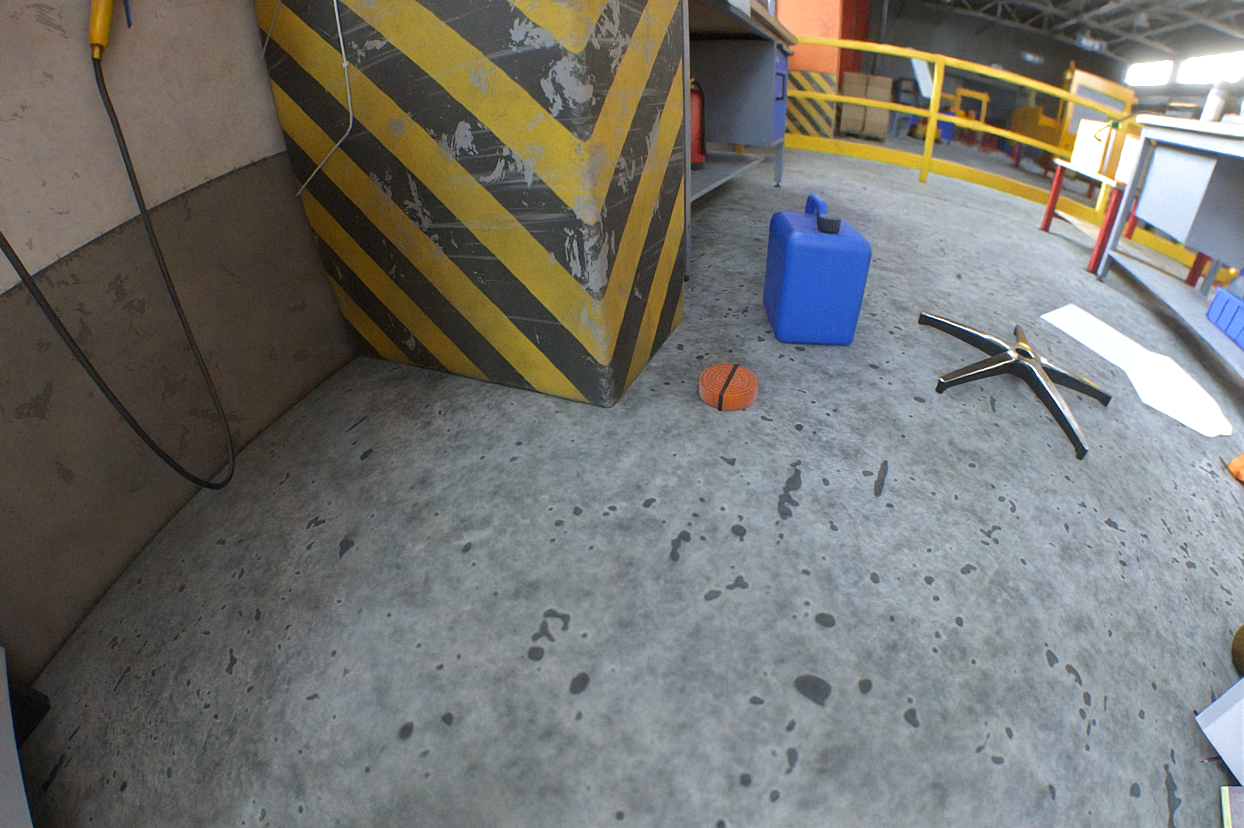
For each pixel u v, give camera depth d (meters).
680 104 0.733
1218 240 0.855
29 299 0.324
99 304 0.447
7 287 0.286
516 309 0.764
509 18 0.421
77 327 0.418
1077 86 4.413
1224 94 0.603
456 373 0.952
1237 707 0.251
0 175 0.225
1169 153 0.948
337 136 0.631
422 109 0.552
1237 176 0.685
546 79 0.473
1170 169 0.964
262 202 0.697
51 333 0.375
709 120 1.899
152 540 0.636
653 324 0.911
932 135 2.757
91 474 0.493
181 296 0.602
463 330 0.852
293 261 0.823
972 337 0.969
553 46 0.438
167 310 0.582
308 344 0.931
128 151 0.395
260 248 0.735
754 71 1.654
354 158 0.656
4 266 0.273
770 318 1.048
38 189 0.283
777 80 1.716
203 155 0.532
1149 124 0.980
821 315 0.938
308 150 0.673
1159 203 1.076
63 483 0.439
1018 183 2.652
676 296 0.994
